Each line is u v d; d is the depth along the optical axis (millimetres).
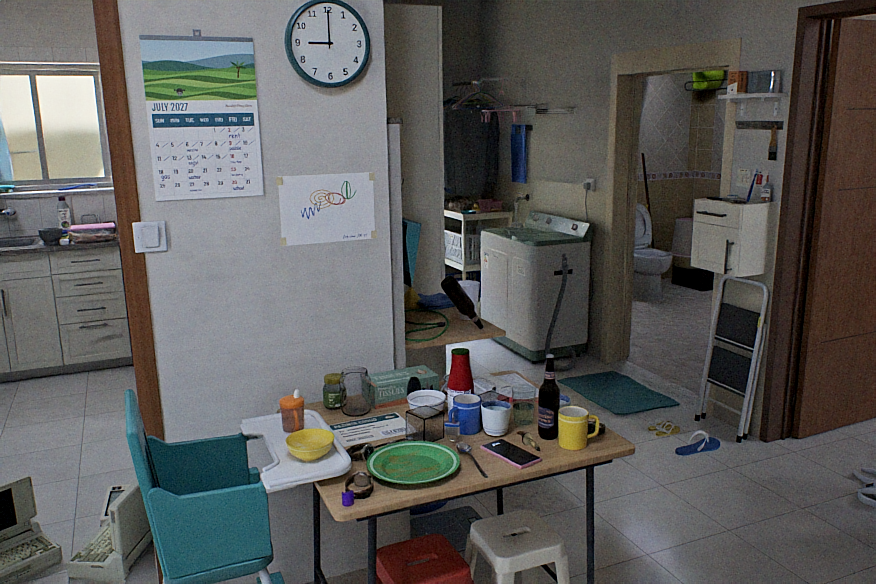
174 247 2131
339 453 1918
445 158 5788
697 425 3929
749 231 3459
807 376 3663
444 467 1884
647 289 6477
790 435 3792
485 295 5393
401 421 2197
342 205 2302
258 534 1816
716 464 3494
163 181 2078
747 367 3692
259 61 2119
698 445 3659
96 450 3740
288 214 2241
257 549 1823
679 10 3961
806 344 3622
